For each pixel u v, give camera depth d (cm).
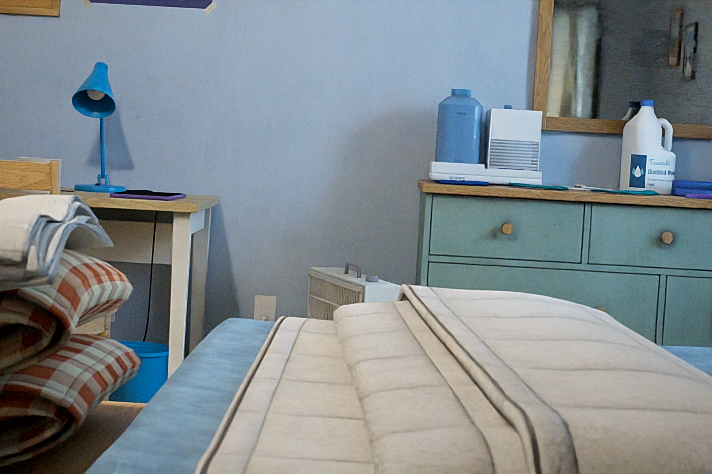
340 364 230.9
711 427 151.5
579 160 472.2
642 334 427.8
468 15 469.9
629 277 426.9
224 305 476.8
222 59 471.9
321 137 473.0
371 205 474.1
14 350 204.8
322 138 473.0
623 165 460.4
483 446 149.8
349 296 428.3
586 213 425.7
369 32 470.7
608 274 426.9
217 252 475.8
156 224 469.9
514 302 257.6
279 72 471.9
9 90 473.5
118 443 167.8
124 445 167.0
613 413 155.6
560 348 202.9
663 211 425.5
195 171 474.2
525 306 251.3
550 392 168.2
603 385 174.1
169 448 169.1
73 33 472.0
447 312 241.5
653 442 146.0
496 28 470.0
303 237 475.1
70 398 205.1
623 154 460.8
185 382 212.1
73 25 471.9
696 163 471.7
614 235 426.2
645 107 457.3
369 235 474.7
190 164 474.1
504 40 470.2
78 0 471.4
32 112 473.8
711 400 169.2
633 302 427.3
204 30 471.4
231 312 476.9
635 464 142.5
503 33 470.1
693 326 427.5
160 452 166.1
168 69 472.3
